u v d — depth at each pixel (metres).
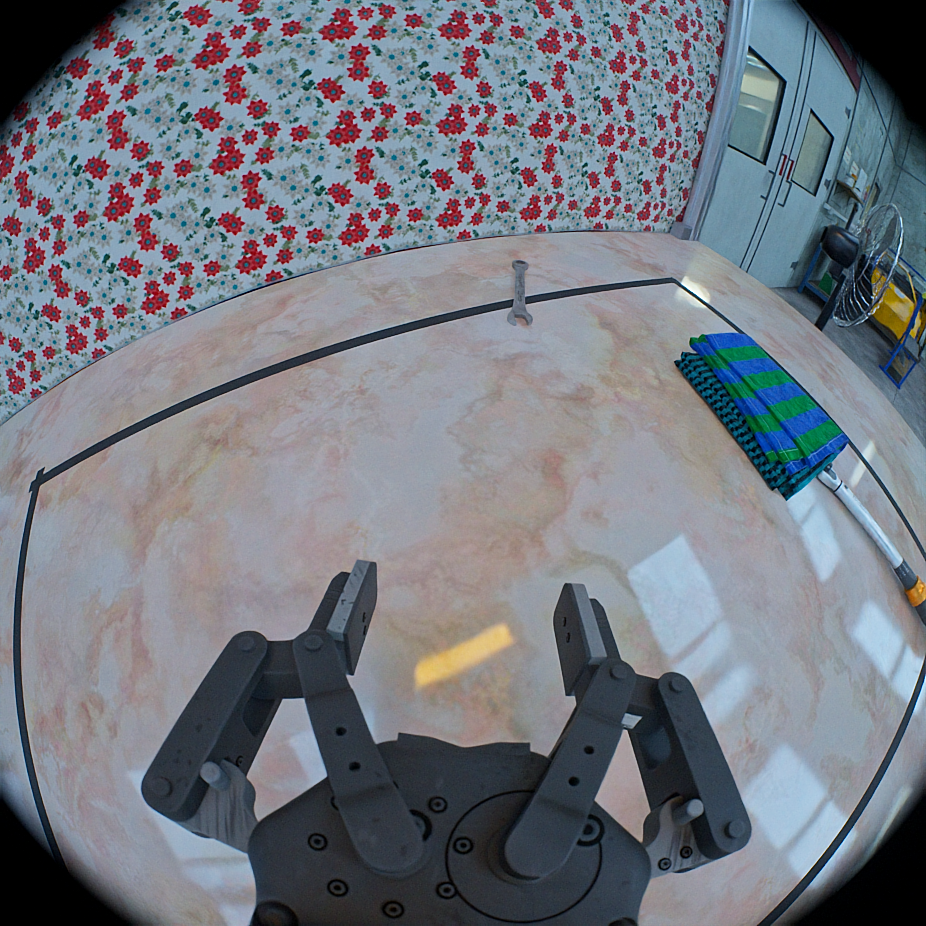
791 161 1.413
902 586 0.206
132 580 0.212
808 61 0.685
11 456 0.271
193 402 0.325
